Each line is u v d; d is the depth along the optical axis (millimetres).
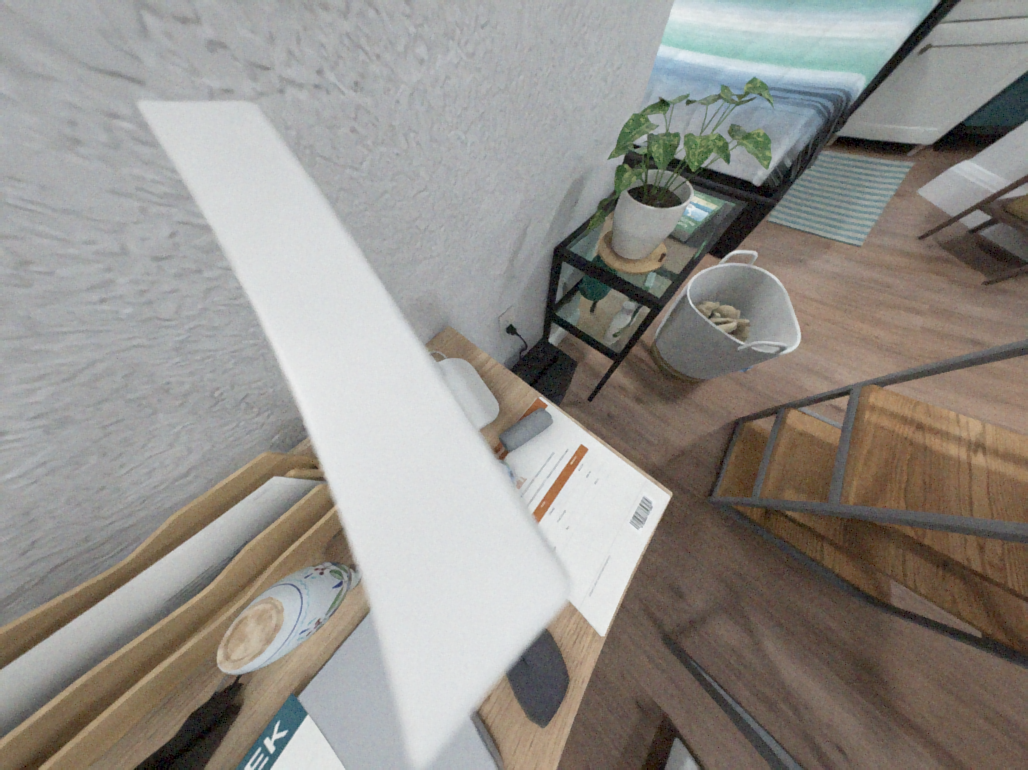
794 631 927
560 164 548
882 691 891
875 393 796
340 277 98
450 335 530
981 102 1989
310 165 262
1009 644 756
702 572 979
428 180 352
